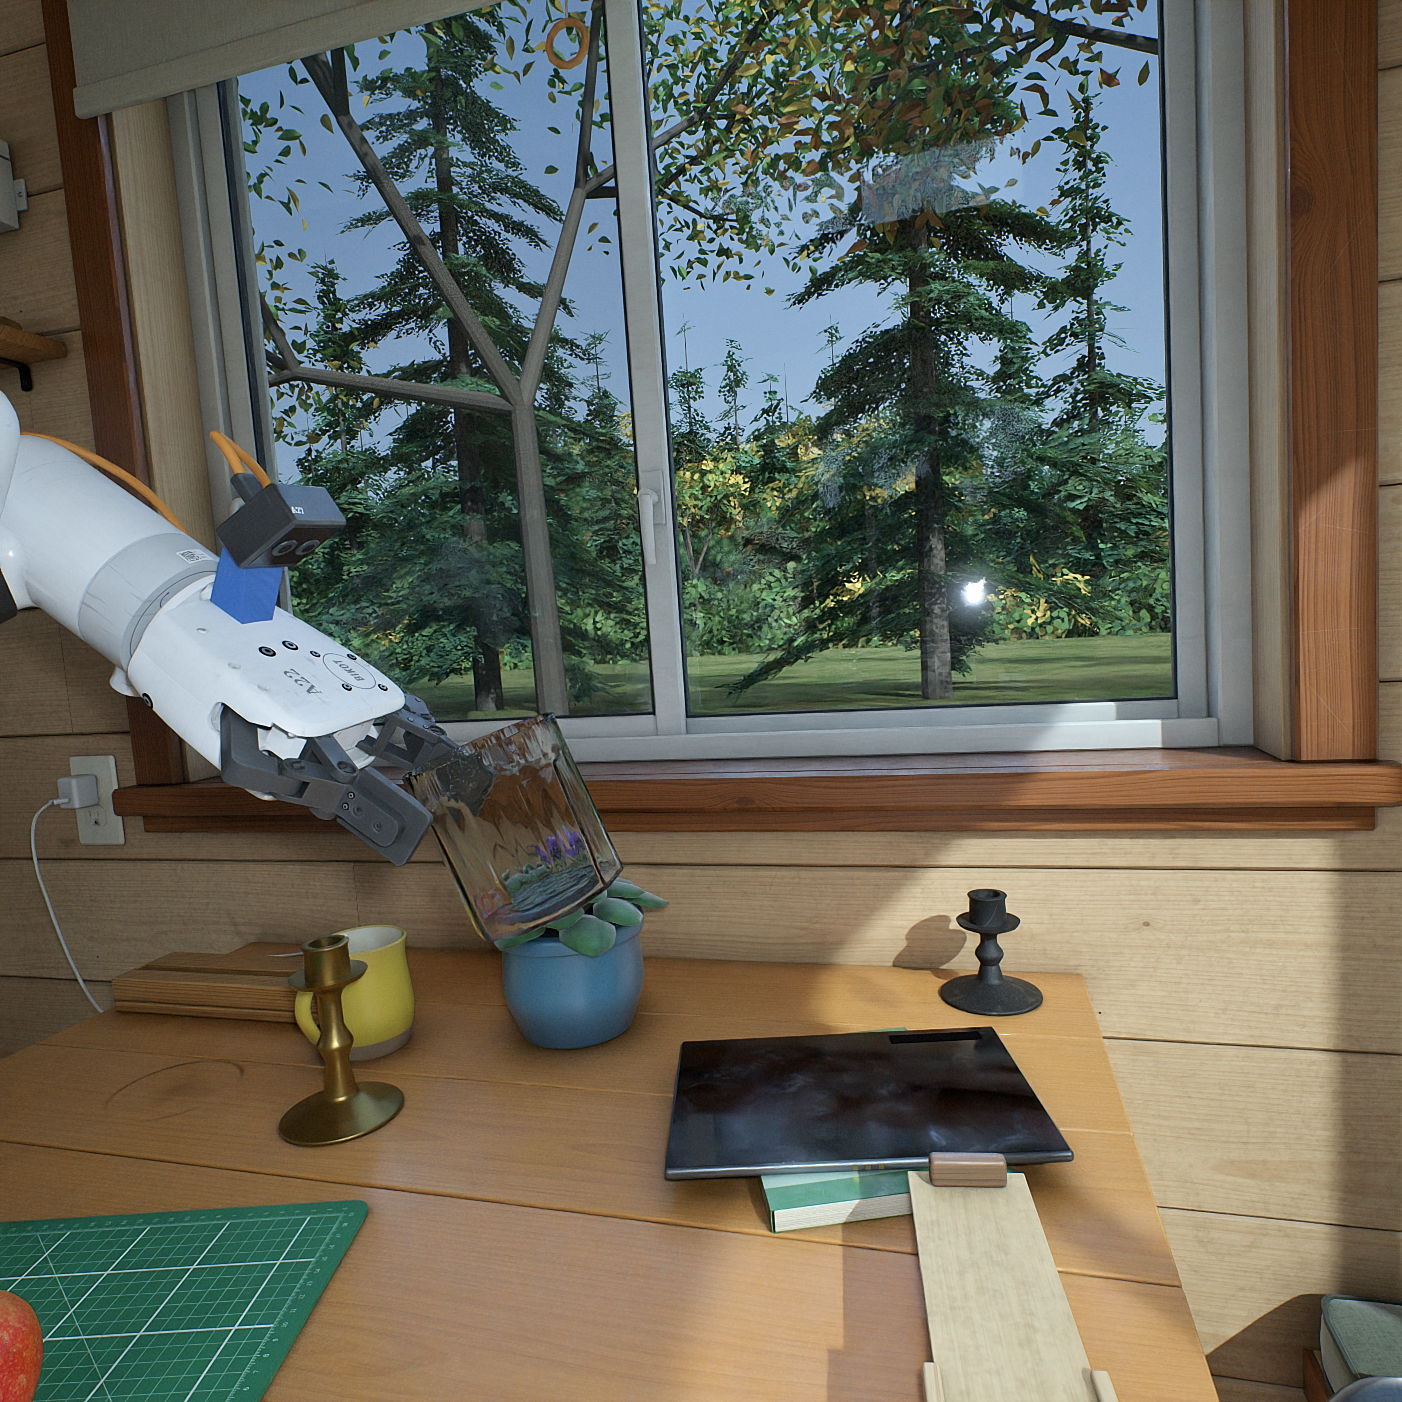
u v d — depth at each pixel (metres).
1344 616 0.767
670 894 0.978
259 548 0.440
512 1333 0.465
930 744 0.971
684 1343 0.451
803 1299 0.475
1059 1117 0.628
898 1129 0.587
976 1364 0.372
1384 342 0.755
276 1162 0.636
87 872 1.199
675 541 1.073
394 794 0.429
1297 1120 0.833
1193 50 0.877
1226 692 0.889
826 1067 0.674
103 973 1.210
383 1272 0.517
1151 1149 0.870
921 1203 0.475
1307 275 0.749
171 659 0.432
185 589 0.450
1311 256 0.747
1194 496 0.916
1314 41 0.732
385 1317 0.482
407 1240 0.544
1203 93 0.859
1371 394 0.746
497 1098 0.705
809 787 0.884
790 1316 0.464
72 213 1.077
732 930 0.963
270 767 0.407
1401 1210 0.817
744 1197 0.563
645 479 1.034
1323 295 0.748
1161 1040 0.860
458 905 1.051
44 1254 0.548
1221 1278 0.865
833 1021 0.800
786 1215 0.528
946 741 0.966
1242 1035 0.838
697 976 0.924
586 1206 0.564
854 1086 0.644
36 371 1.138
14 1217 0.593
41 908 1.228
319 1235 0.549
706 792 0.913
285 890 1.115
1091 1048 0.721
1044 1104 0.645
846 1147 0.571
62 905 1.217
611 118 1.011
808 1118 0.607
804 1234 0.525
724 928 0.965
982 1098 0.617
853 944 0.929
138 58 1.013
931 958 0.909
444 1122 0.675
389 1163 0.626
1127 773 0.807
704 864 0.967
